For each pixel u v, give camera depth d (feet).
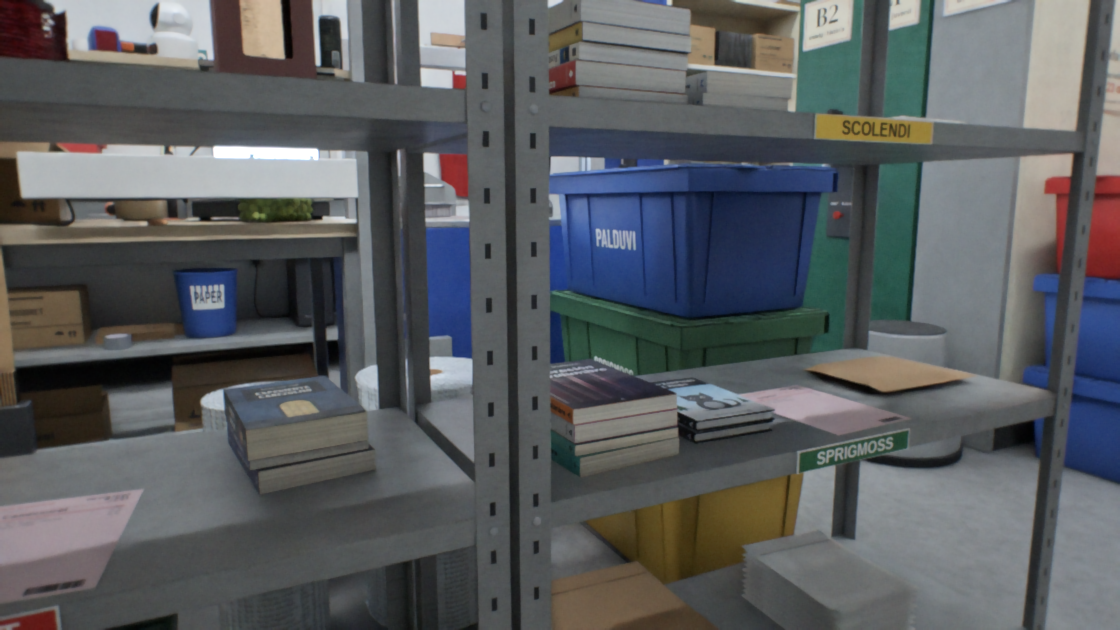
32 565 1.982
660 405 2.767
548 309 2.280
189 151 12.667
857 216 4.737
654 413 2.760
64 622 1.809
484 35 2.065
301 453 2.535
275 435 2.465
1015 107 7.482
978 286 7.979
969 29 7.859
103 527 2.212
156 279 12.716
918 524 6.267
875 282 9.196
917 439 3.209
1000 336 7.847
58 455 2.851
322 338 7.865
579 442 2.624
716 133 2.491
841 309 9.719
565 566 5.565
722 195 4.673
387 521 2.256
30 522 2.248
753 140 2.710
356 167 5.621
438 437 3.164
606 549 5.834
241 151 12.518
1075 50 7.749
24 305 10.533
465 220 6.459
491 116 2.108
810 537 4.345
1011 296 7.857
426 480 2.586
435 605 3.762
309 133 2.380
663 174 4.676
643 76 2.529
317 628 4.480
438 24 14.286
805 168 4.905
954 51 8.030
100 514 2.304
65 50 2.527
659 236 4.911
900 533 6.099
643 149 3.177
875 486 7.099
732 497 5.101
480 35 2.060
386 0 3.201
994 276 7.810
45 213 5.606
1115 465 7.158
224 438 3.050
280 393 2.866
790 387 3.837
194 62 5.146
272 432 2.458
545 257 2.250
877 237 9.120
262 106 1.846
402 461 2.775
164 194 5.063
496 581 2.334
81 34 11.747
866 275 4.766
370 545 2.140
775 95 2.870
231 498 2.434
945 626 3.987
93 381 11.327
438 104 2.047
